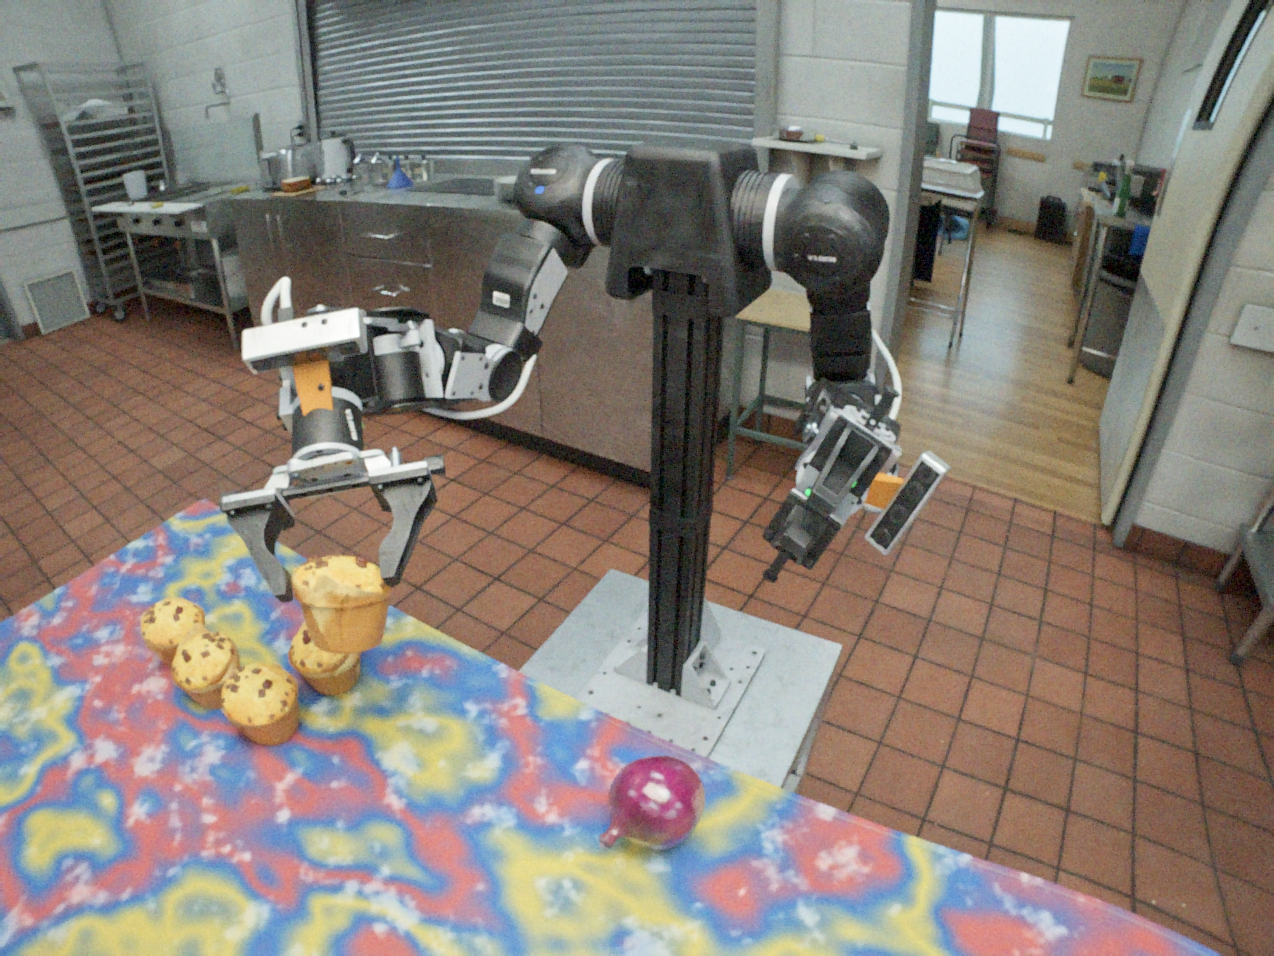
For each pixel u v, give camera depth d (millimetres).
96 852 468
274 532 488
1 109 3707
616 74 2321
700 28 2085
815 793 1408
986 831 1275
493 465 2570
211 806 521
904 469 2531
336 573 459
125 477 2518
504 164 2745
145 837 485
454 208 2221
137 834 486
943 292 4492
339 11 2856
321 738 598
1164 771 1333
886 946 427
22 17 3672
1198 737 1401
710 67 2137
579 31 2314
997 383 3217
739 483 2458
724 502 2360
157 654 637
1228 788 1279
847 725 1563
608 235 733
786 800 549
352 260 2658
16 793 507
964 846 1252
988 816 1307
